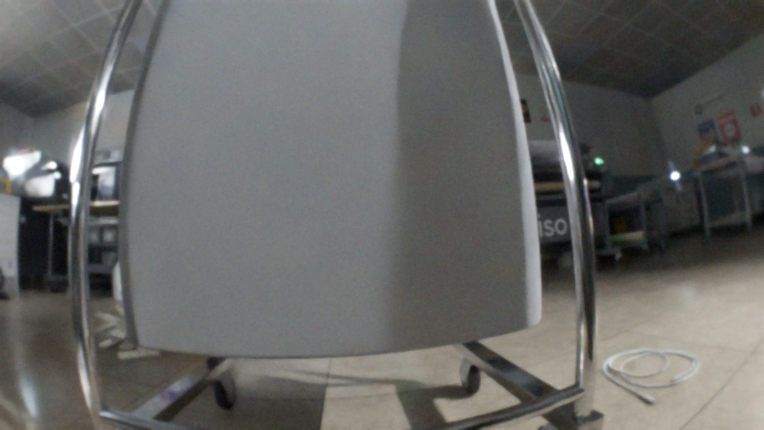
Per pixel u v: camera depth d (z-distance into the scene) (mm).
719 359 338
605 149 4523
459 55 322
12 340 432
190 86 275
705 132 3742
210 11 293
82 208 212
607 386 451
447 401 552
